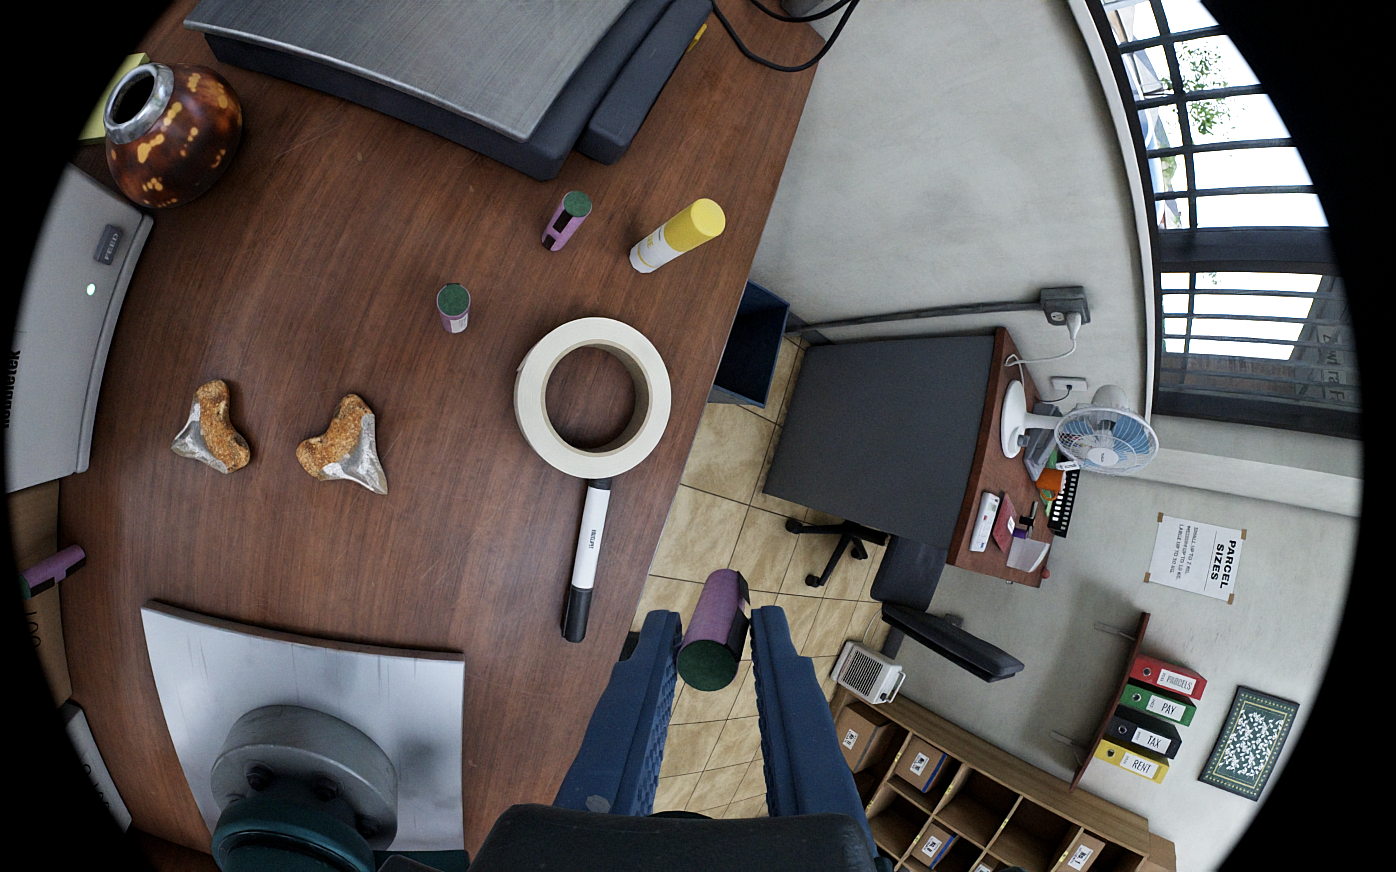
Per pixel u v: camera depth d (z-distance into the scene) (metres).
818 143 0.591
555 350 0.262
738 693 1.556
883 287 0.959
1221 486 0.858
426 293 0.235
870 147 0.554
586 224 0.283
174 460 0.153
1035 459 0.997
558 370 0.289
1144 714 0.892
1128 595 1.159
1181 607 0.933
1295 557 0.524
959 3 0.257
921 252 0.763
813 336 1.424
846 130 0.539
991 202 0.539
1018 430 0.874
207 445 0.160
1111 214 0.405
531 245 0.266
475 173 0.236
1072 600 1.376
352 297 0.210
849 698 1.890
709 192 0.331
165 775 0.122
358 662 0.218
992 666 0.817
